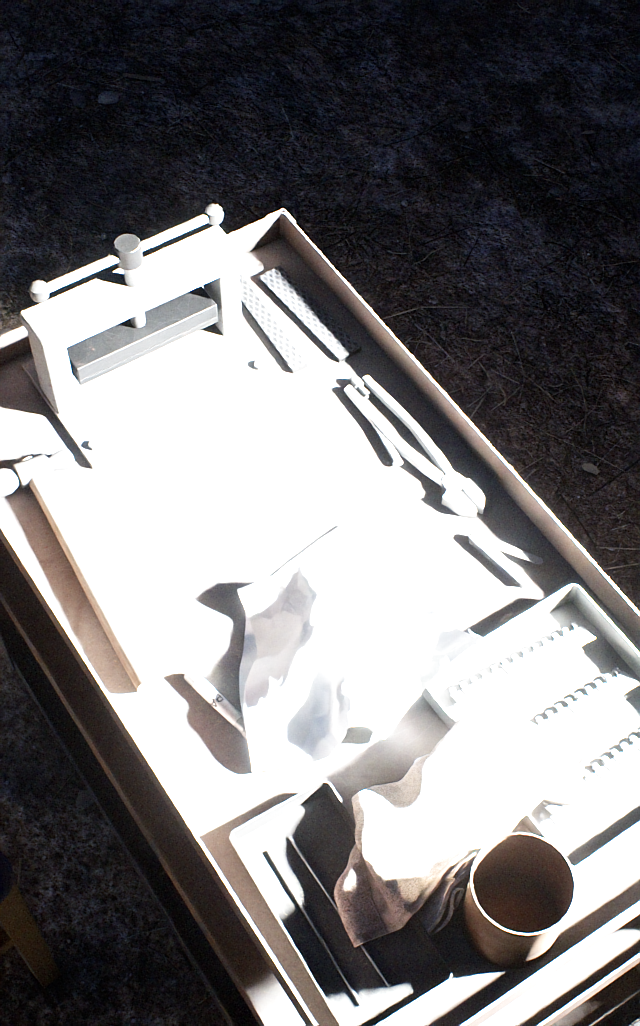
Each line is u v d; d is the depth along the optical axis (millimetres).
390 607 1615
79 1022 2151
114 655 1583
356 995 1376
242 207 3110
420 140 3238
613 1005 2050
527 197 3143
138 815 1790
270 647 1577
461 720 1486
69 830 2318
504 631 1581
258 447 1745
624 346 2910
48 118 3256
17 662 2338
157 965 2200
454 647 1561
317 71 3363
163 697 1556
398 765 1516
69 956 2205
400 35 3441
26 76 3334
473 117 3284
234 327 1828
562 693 1563
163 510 1691
